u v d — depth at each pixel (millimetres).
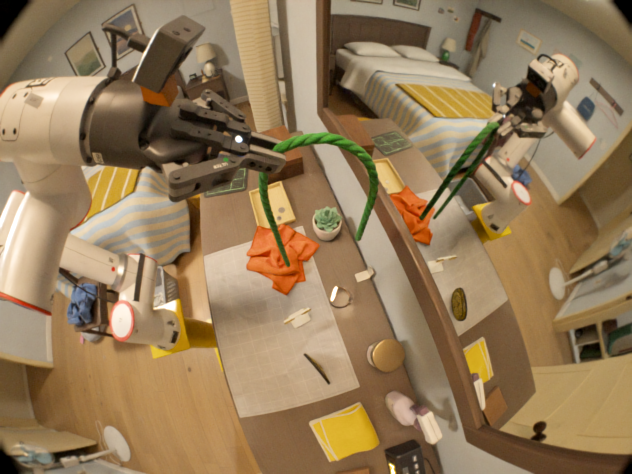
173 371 1125
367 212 288
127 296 428
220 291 582
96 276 355
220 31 1497
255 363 498
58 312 1158
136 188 1005
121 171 1086
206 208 709
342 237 658
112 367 1052
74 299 791
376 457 378
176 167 129
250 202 716
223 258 626
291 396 463
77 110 63
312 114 687
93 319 821
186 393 1066
